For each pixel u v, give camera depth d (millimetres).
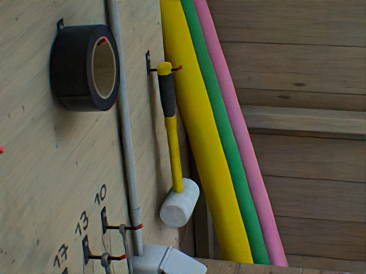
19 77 922
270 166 2000
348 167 1946
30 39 944
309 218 2046
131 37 1307
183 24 1558
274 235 1929
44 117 997
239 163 1765
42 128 994
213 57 1736
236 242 1749
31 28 944
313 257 2098
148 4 1384
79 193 1129
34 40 954
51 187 1032
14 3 897
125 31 1276
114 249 1293
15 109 918
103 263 1157
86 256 1167
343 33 1788
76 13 1075
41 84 982
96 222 1203
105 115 1212
